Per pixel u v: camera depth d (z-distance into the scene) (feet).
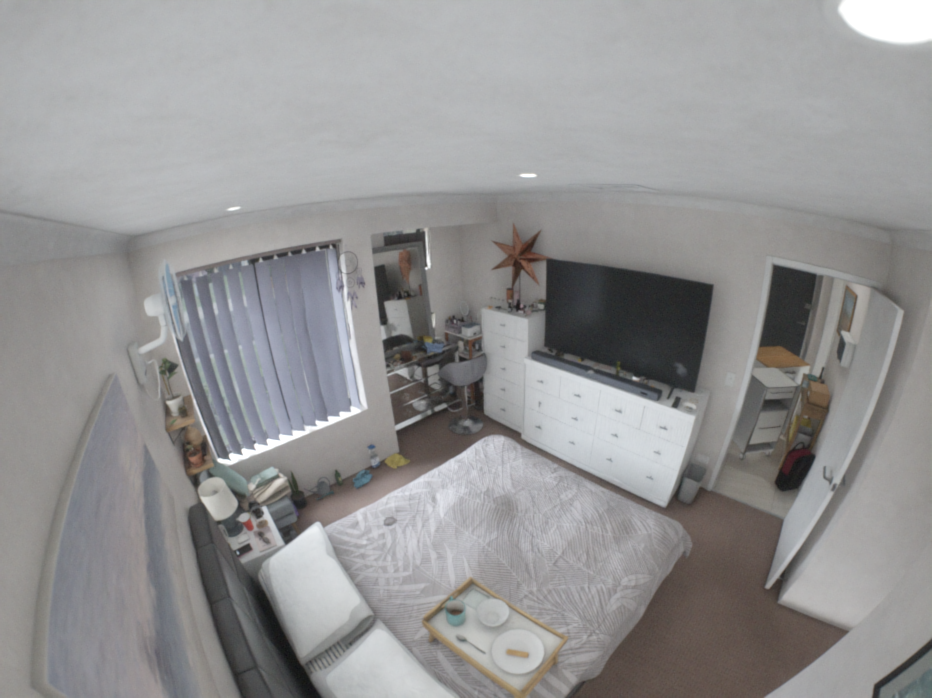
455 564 5.478
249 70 0.742
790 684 2.415
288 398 8.960
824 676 1.819
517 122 1.823
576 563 5.440
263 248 7.369
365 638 4.060
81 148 0.721
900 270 3.550
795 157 1.547
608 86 1.126
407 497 7.192
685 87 0.986
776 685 3.370
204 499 5.464
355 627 4.188
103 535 1.433
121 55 0.389
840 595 3.855
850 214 3.516
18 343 1.107
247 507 7.090
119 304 4.074
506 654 3.494
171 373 5.723
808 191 2.692
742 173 2.666
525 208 11.217
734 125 1.300
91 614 0.861
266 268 7.623
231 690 2.046
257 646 2.878
